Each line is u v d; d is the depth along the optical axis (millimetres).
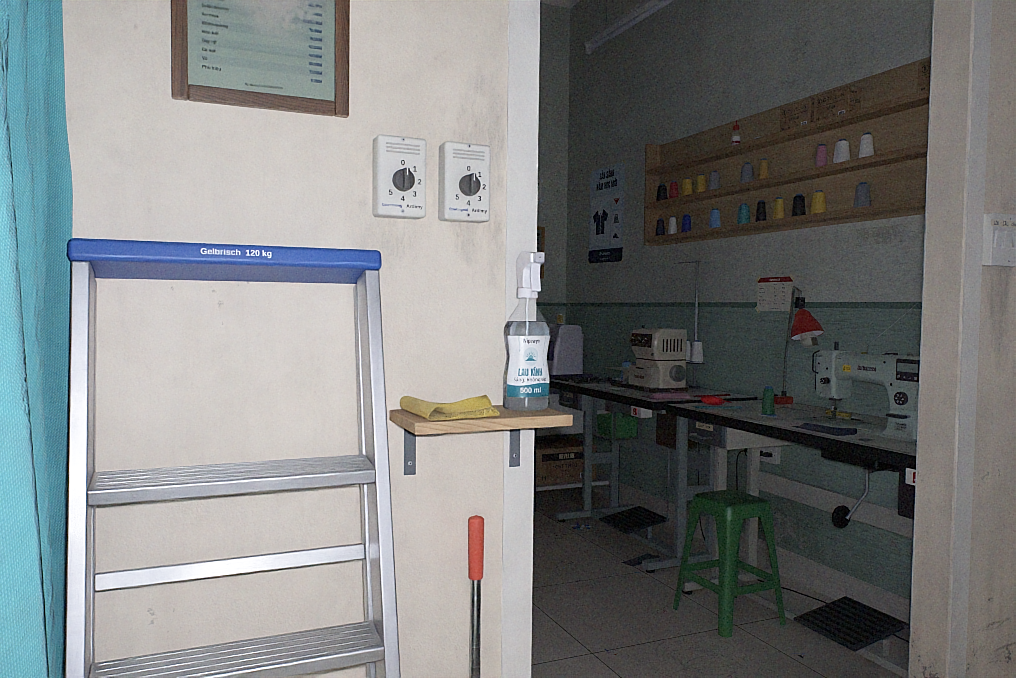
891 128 2736
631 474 4347
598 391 3566
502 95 1283
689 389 3658
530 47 1295
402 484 1246
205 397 1120
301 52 1144
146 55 1069
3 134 641
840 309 2964
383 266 1216
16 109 810
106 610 1082
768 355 3328
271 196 1144
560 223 5025
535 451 4170
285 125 1147
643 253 4218
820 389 2632
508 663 1333
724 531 2683
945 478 1794
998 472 1833
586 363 4818
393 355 1229
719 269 3626
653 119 4120
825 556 3042
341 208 1186
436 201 1246
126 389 1079
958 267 1760
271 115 1138
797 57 3160
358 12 1182
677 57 3918
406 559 1254
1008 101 1784
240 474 996
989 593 1841
